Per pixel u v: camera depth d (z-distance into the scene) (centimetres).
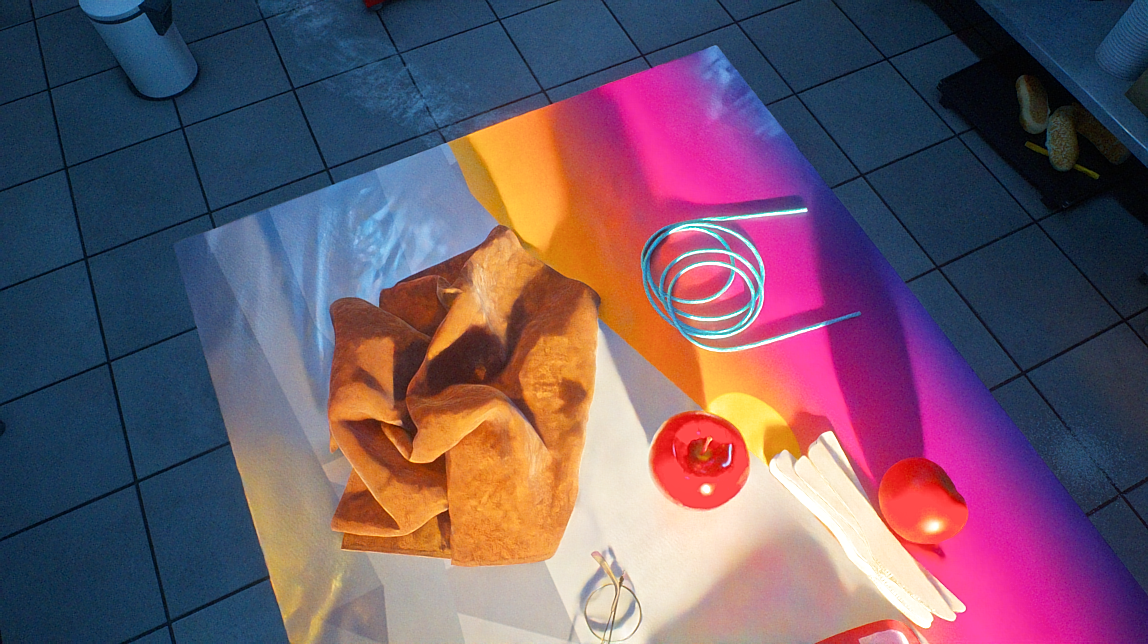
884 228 180.8
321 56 206.6
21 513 150.2
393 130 194.6
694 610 57.0
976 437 63.1
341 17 213.4
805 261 70.9
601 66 204.6
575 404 62.4
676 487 54.8
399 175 75.5
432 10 214.5
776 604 57.2
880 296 69.2
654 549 59.0
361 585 57.8
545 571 58.3
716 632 56.3
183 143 192.9
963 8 215.0
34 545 147.4
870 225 181.2
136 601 142.7
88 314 170.6
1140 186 186.6
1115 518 149.5
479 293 64.4
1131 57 164.1
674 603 57.2
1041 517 60.1
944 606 55.6
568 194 74.4
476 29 211.0
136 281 174.5
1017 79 193.2
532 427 60.2
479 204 73.9
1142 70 166.5
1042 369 164.1
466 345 63.1
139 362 165.2
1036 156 185.7
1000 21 180.3
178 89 198.6
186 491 152.3
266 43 208.9
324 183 187.1
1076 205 183.9
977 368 164.3
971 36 209.9
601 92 80.4
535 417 62.5
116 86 201.9
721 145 77.2
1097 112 166.9
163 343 167.3
